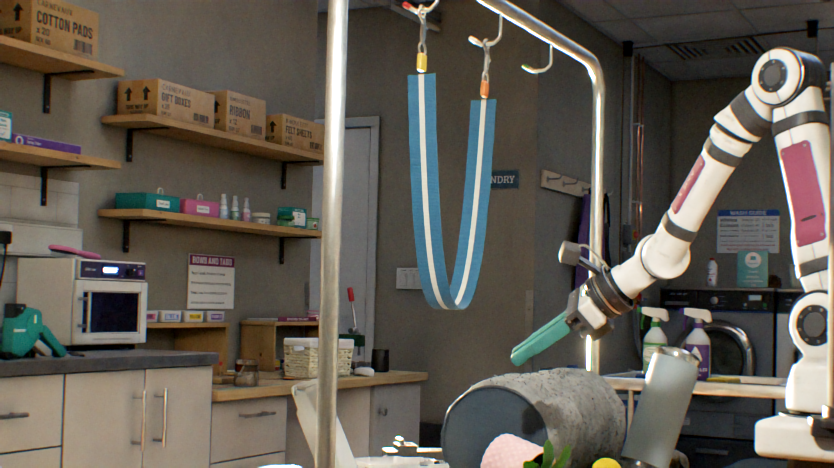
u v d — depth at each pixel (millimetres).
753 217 8220
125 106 4124
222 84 4724
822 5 6359
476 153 1950
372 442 4660
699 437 7618
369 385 4566
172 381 3532
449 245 6336
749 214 8234
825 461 1275
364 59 6625
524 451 1714
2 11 3571
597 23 6894
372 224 6538
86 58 3741
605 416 2103
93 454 3232
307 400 1747
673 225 1539
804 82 1408
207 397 3686
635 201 7626
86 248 4039
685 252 1560
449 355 6306
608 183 7223
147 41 4315
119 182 4185
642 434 1957
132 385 3373
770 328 7411
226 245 4753
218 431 3754
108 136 4133
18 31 3541
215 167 4685
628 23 6851
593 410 2057
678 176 8475
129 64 4229
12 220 3731
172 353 3570
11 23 3554
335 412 1467
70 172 3968
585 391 2071
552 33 2143
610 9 6540
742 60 7808
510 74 6222
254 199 4926
